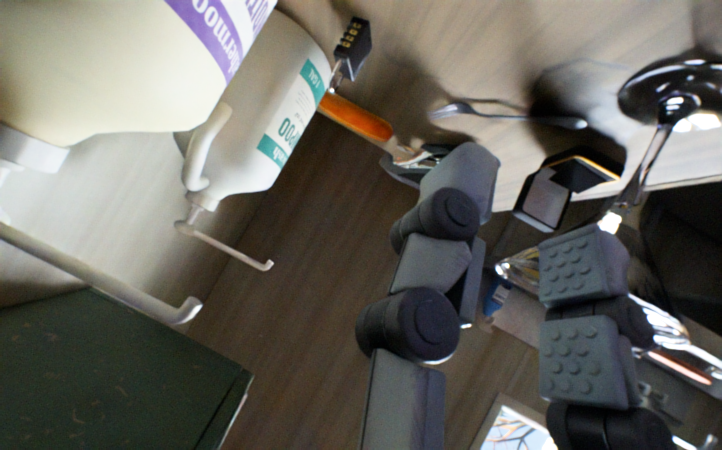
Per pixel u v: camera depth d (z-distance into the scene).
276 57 0.374
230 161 0.377
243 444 1.312
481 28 0.257
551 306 0.086
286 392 1.324
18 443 0.243
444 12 0.261
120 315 0.479
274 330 1.324
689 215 1.341
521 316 1.362
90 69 0.135
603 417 0.063
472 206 0.065
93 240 0.461
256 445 1.315
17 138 0.157
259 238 1.324
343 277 1.342
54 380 0.313
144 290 0.711
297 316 1.330
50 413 0.279
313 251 1.336
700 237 1.435
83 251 0.453
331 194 1.342
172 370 0.422
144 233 0.583
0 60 0.134
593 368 0.066
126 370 0.377
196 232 0.436
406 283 0.059
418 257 0.062
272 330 1.323
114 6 0.125
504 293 1.276
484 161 0.073
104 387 0.337
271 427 1.319
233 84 0.368
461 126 0.406
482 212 0.067
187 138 0.371
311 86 0.412
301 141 1.337
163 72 0.148
